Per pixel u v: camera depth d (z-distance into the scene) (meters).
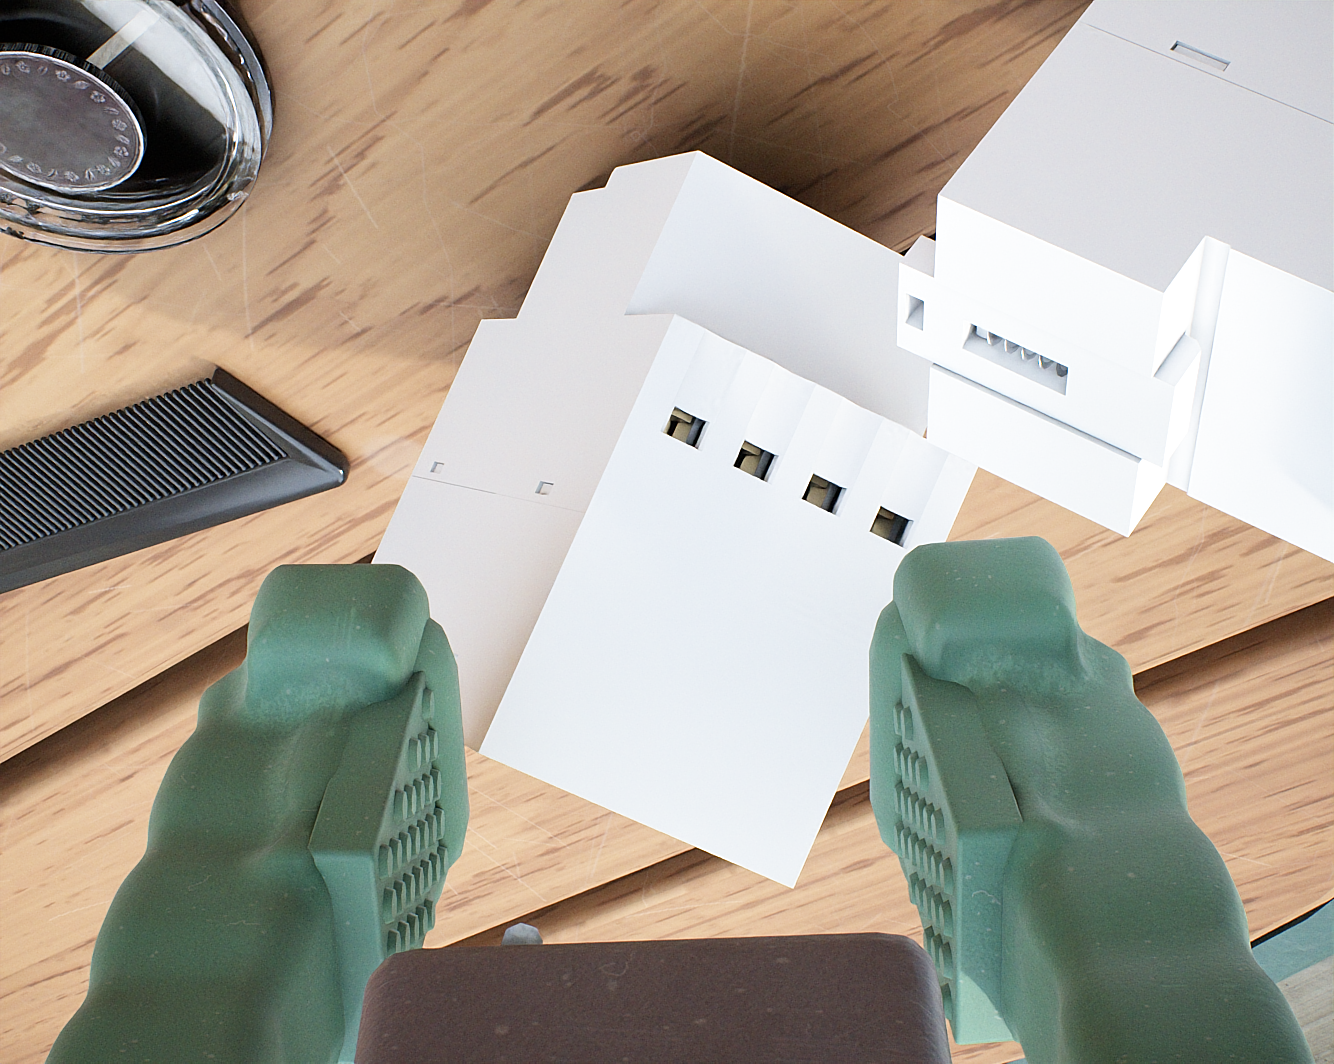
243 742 0.245
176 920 0.221
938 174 0.323
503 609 0.287
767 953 0.154
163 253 0.361
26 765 0.494
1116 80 0.257
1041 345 0.258
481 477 0.318
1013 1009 0.230
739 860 0.282
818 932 0.477
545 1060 0.146
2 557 0.421
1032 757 0.236
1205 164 0.250
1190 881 0.221
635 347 0.284
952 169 0.322
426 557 0.326
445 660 0.255
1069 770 0.236
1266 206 0.247
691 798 0.280
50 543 0.415
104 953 0.220
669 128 0.325
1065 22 0.301
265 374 0.378
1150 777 0.235
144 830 0.492
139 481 0.399
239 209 0.351
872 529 0.294
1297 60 0.257
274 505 0.397
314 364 0.374
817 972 0.152
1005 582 0.248
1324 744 0.403
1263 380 0.254
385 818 0.232
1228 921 0.217
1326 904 0.443
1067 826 0.227
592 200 0.327
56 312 0.375
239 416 0.384
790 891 0.467
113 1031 0.209
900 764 0.254
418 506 0.340
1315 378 0.250
